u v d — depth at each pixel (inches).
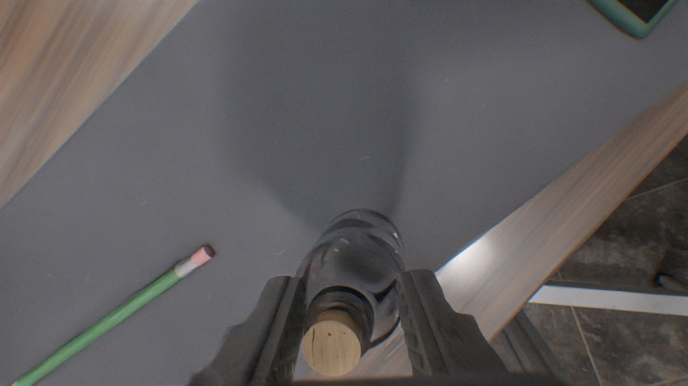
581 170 7.83
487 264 8.28
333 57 7.88
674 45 7.20
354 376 8.94
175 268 8.57
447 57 7.65
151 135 8.51
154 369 9.27
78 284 9.19
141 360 9.27
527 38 7.45
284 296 4.76
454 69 7.66
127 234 8.89
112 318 8.86
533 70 7.51
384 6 7.65
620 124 7.47
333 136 8.09
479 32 7.52
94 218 8.92
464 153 7.85
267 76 8.07
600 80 7.41
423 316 4.08
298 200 8.35
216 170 8.46
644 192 35.86
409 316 4.38
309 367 8.83
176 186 8.61
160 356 9.21
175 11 8.29
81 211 8.93
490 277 8.31
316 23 7.83
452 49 7.62
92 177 8.79
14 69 8.85
